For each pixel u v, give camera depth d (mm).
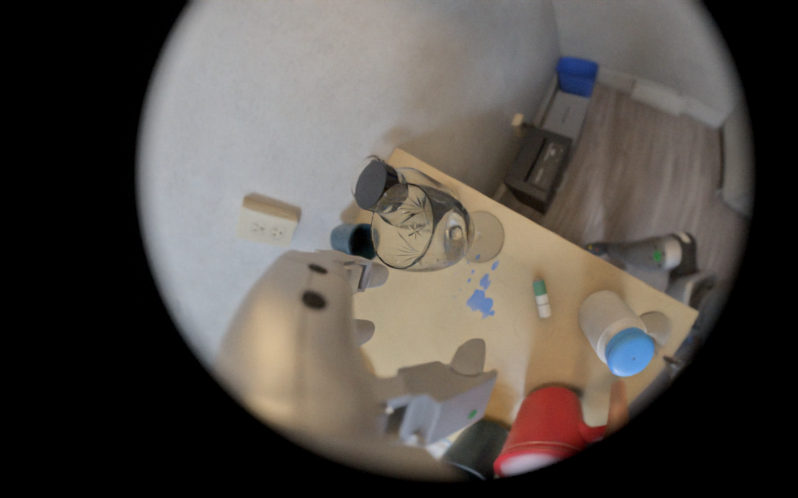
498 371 159
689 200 493
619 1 442
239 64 144
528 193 709
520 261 213
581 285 162
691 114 535
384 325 273
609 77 907
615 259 681
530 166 743
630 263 333
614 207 777
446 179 321
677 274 173
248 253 236
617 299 113
